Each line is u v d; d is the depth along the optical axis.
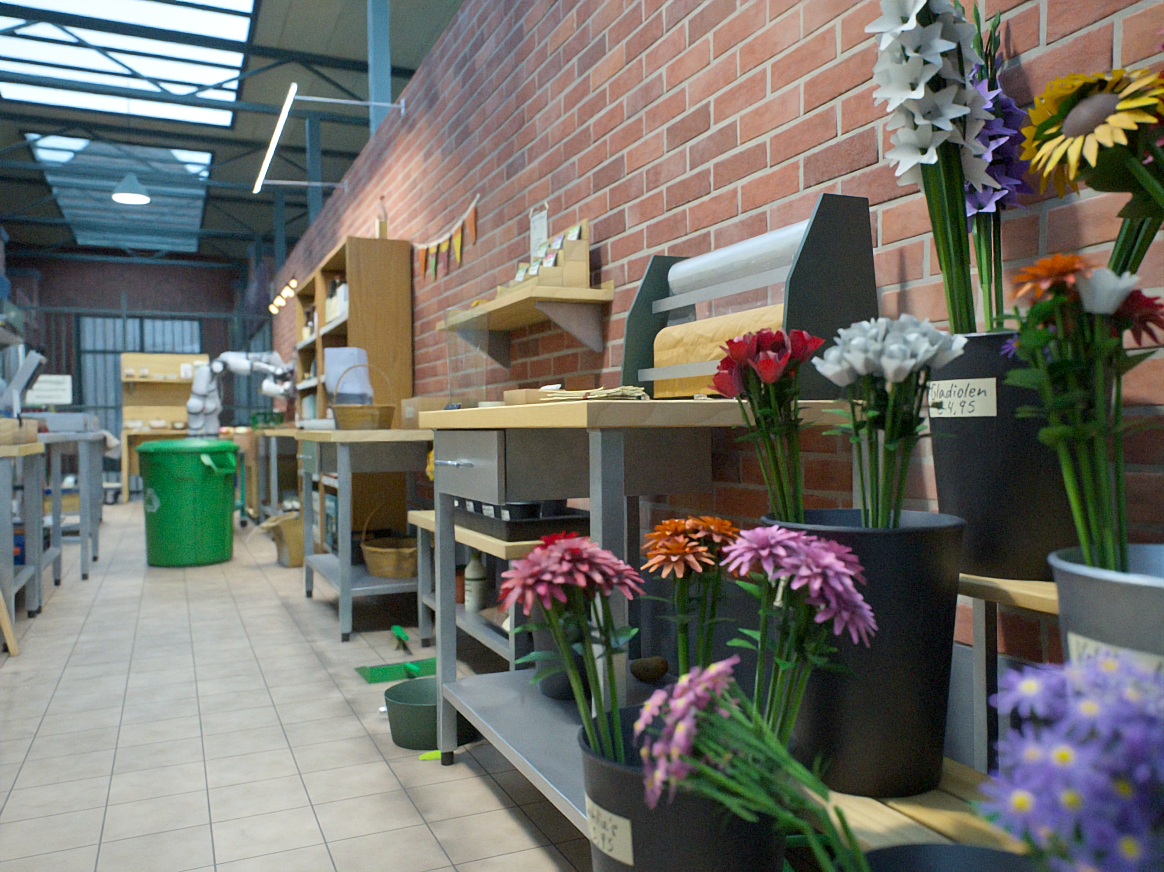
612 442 1.392
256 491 7.708
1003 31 1.431
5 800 2.095
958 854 0.744
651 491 1.965
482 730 1.951
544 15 3.128
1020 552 1.136
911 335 0.944
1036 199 1.379
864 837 0.939
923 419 0.991
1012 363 1.117
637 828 0.919
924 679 1.029
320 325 5.607
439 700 2.245
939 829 0.958
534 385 3.273
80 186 13.099
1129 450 1.253
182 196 13.618
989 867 0.738
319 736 2.476
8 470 3.477
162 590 4.756
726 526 1.111
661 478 1.974
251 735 2.494
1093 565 0.820
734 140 2.100
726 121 2.131
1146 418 1.231
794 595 0.956
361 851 1.807
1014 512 1.134
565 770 1.666
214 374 6.884
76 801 2.079
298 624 3.882
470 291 3.942
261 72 8.516
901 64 1.171
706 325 1.884
